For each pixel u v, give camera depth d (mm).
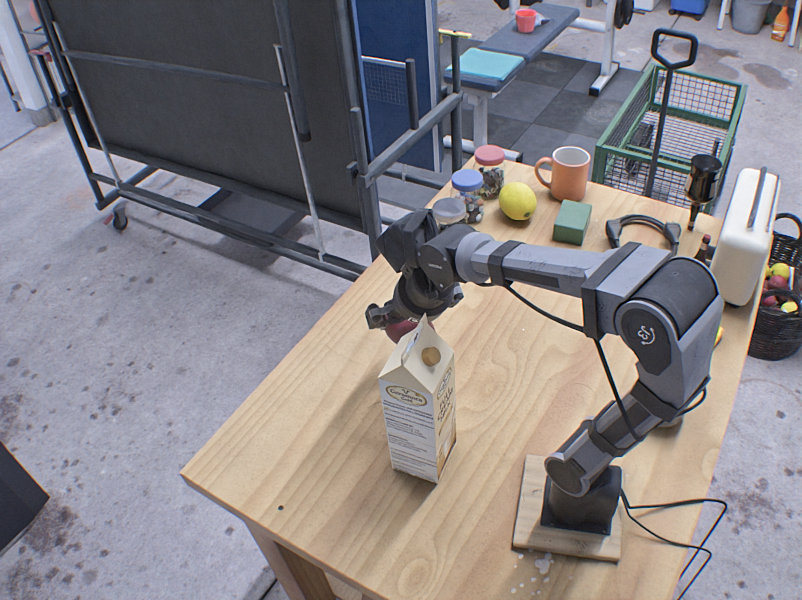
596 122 3281
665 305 495
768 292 1883
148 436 2036
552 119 3329
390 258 792
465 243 686
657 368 522
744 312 1079
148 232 2873
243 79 1777
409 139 1914
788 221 2595
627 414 610
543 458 893
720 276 1048
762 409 1918
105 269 2701
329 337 1115
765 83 3580
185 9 1837
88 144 2610
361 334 1114
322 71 1721
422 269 787
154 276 2636
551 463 737
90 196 3160
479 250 682
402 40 1985
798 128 3173
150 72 2129
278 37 1721
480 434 947
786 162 2932
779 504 1674
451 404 845
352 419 985
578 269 570
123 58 2025
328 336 1117
